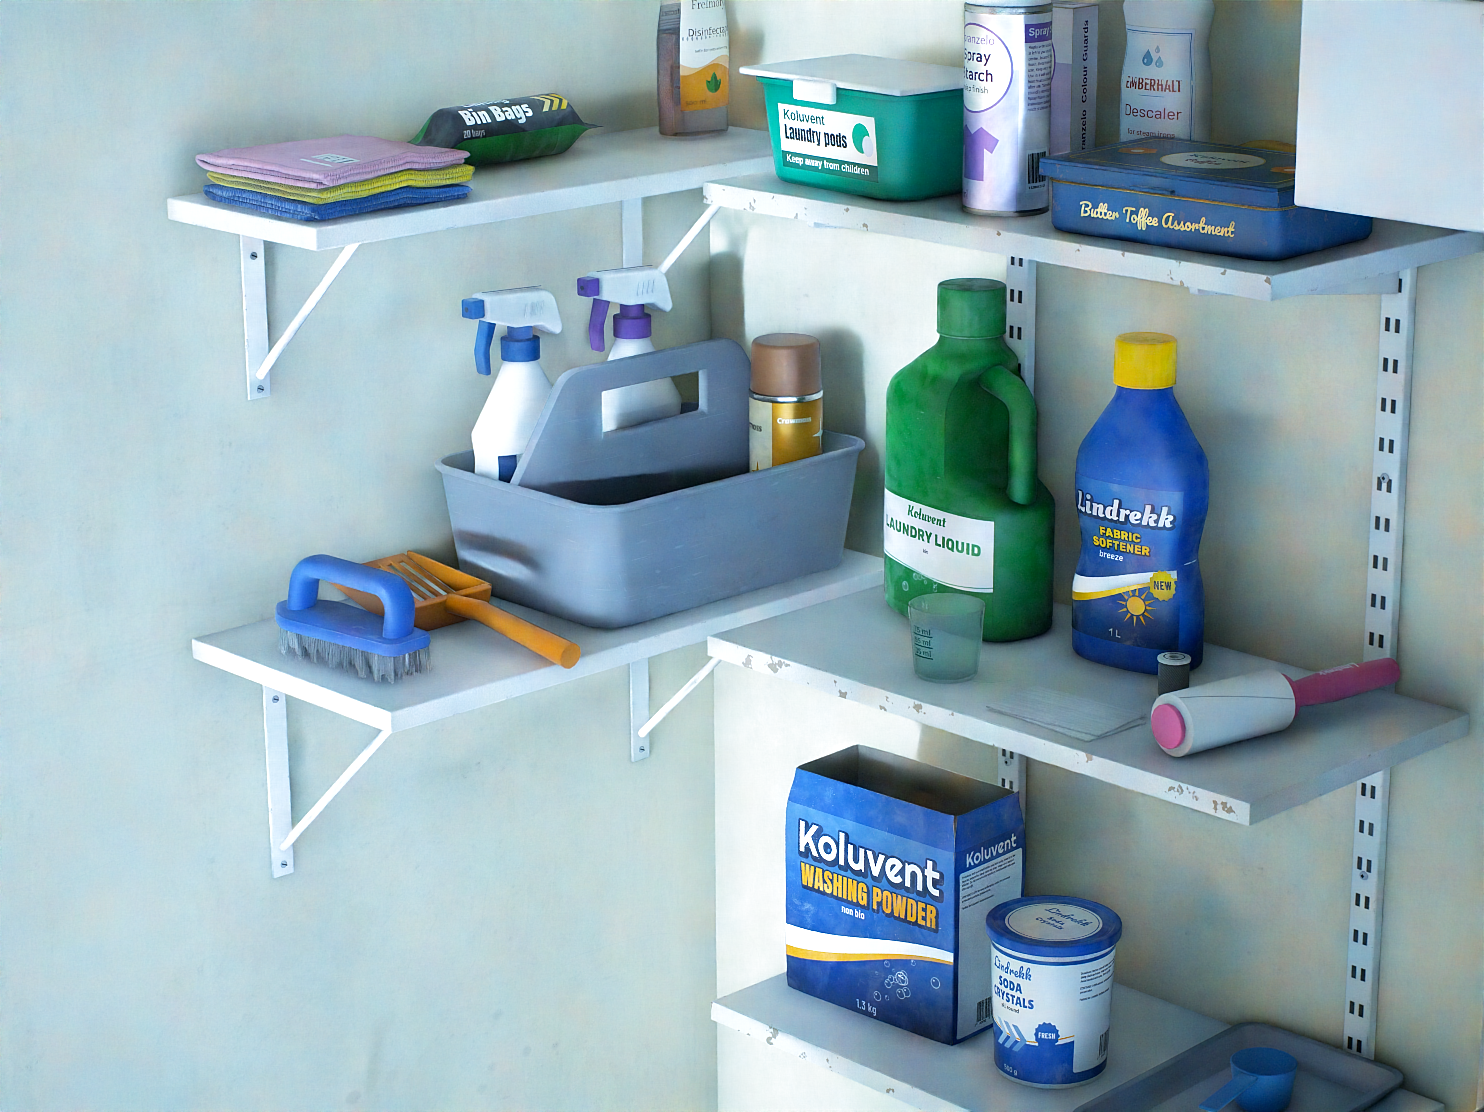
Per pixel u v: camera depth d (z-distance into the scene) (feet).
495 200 8.248
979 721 7.958
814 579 9.150
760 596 8.991
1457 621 8.004
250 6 8.382
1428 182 6.635
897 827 8.607
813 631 8.672
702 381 9.194
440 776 9.390
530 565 8.812
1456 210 6.599
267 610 8.818
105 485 8.361
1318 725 7.896
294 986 9.155
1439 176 6.613
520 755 9.599
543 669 8.380
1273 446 8.317
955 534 8.526
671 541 8.727
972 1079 8.445
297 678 8.314
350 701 8.156
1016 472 8.449
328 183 7.900
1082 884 9.131
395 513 9.071
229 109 8.400
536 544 8.762
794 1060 10.209
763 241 9.559
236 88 8.402
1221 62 8.191
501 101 8.767
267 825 8.969
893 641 8.581
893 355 9.258
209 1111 9.025
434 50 8.840
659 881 10.132
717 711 10.142
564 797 9.763
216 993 8.959
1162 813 8.854
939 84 7.869
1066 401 8.809
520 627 8.476
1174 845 8.845
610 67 9.307
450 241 9.015
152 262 8.326
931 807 8.930
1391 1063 8.439
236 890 8.936
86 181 8.136
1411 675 8.141
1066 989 8.287
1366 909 8.348
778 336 9.172
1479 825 8.079
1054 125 8.289
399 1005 9.455
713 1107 10.526
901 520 8.708
